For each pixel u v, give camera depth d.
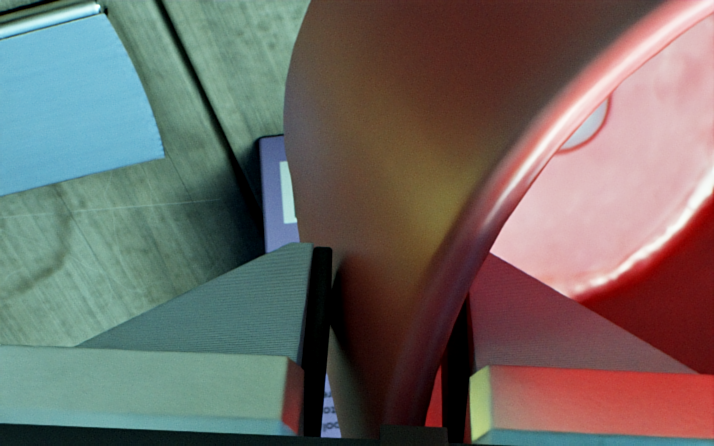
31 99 0.454
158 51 0.454
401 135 0.160
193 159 0.487
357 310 0.159
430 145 0.151
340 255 0.170
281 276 0.161
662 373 0.135
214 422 0.129
